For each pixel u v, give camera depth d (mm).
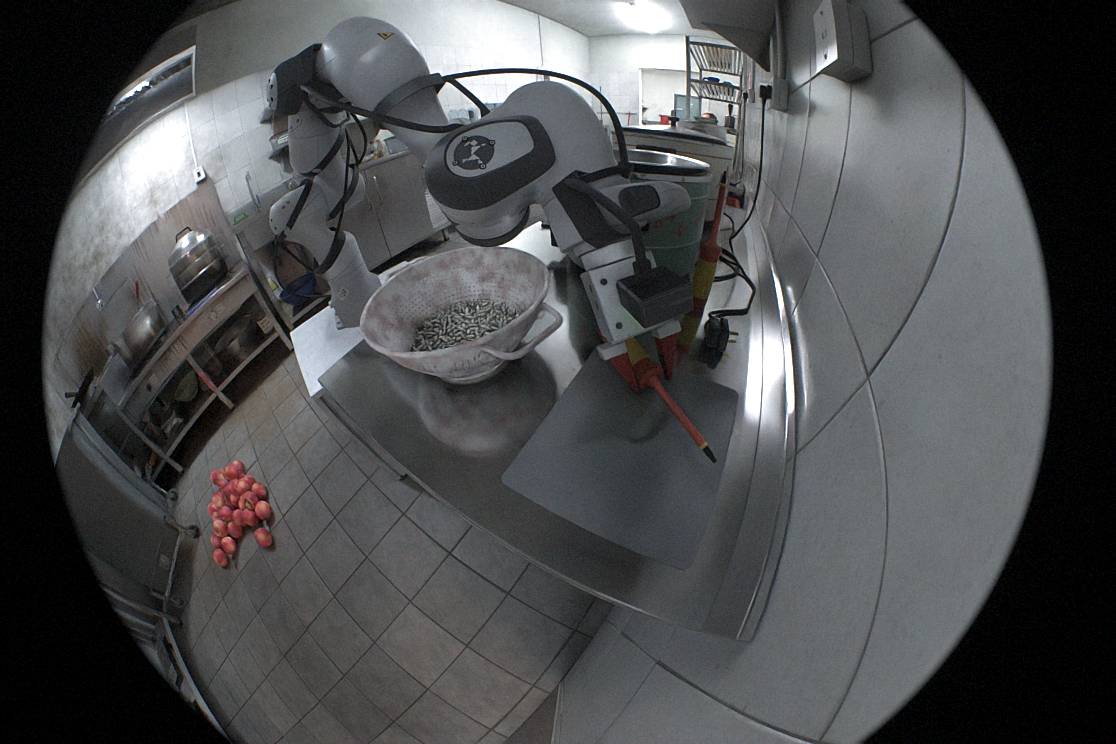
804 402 192
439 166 191
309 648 348
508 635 496
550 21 2369
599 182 210
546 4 1825
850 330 140
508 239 336
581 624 512
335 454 893
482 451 266
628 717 107
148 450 523
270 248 1423
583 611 539
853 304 139
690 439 255
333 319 702
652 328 273
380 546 662
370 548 654
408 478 836
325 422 1002
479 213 221
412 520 733
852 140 112
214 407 1055
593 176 200
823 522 99
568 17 2269
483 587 596
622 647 277
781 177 404
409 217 1801
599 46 3228
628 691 153
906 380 68
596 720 136
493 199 210
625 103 3931
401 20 1143
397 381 337
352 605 506
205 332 805
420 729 233
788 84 269
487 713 311
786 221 361
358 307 639
